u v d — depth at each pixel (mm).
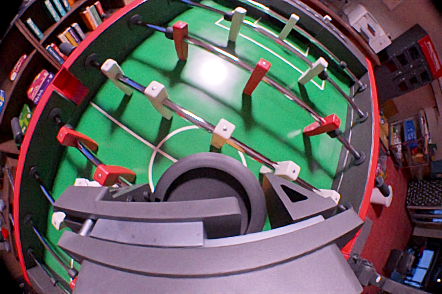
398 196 1743
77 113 222
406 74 707
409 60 553
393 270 1045
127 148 257
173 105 207
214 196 93
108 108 258
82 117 239
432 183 1087
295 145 333
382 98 1256
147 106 278
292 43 403
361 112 311
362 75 362
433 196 939
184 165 90
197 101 302
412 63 539
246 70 251
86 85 212
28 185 105
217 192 94
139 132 267
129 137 261
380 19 600
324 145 355
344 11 870
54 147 180
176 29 208
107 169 156
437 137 768
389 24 551
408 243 2087
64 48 159
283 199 75
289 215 66
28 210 96
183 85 301
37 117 112
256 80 256
